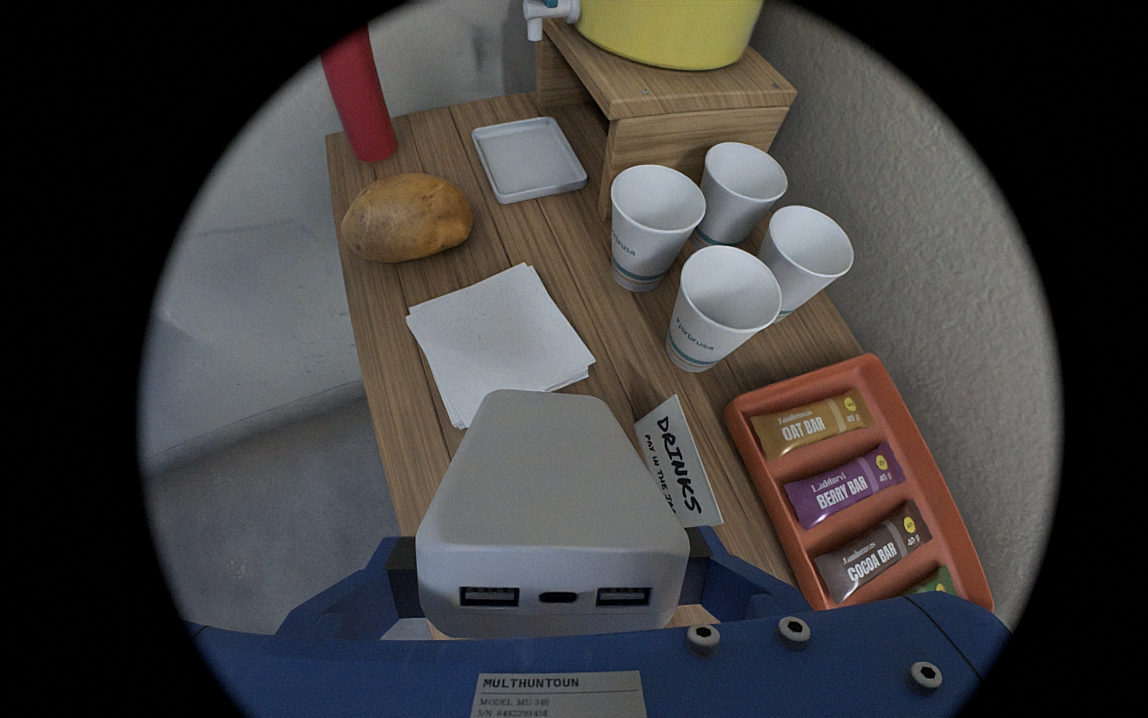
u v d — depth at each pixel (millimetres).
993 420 308
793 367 392
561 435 162
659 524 104
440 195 335
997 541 328
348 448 1150
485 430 157
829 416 355
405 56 454
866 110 314
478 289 361
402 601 105
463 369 334
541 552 89
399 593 104
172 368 733
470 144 447
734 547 328
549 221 418
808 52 336
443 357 335
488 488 112
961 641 69
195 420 923
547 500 110
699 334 309
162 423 858
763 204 344
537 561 90
